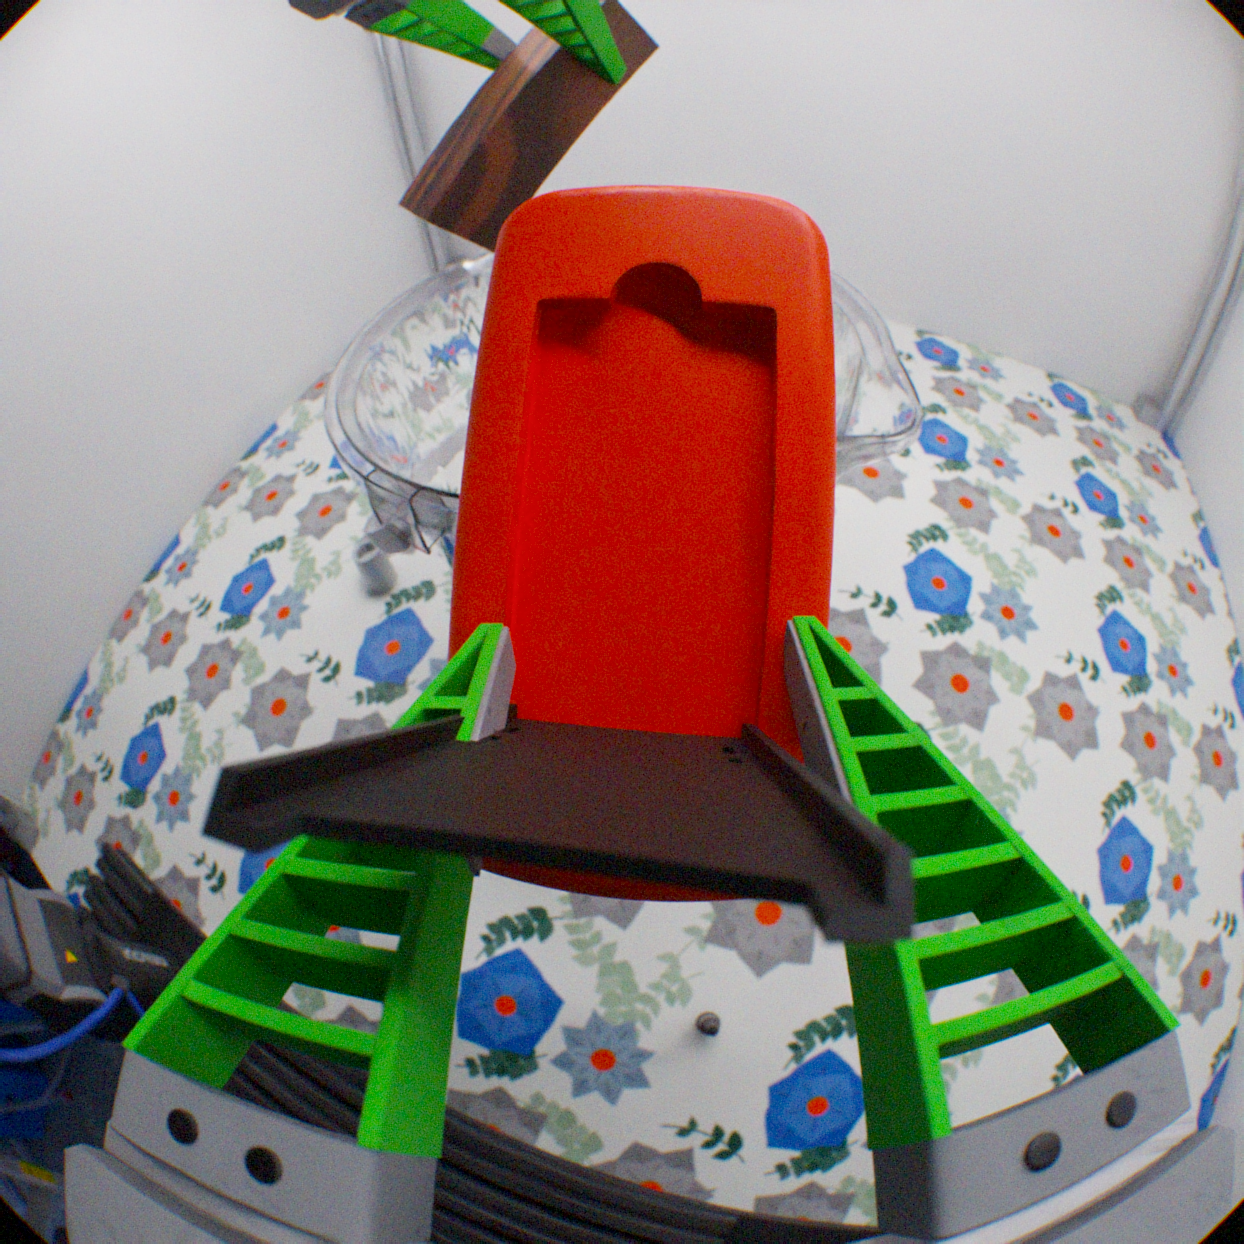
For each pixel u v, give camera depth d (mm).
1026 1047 268
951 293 673
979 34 336
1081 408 637
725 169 657
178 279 490
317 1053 51
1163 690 402
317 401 751
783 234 102
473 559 109
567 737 94
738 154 630
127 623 553
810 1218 224
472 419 110
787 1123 272
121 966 236
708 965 343
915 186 567
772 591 104
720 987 333
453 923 66
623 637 112
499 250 108
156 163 369
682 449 110
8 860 1146
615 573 112
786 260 102
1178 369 532
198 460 629
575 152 699
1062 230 504
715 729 110
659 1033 319
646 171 698
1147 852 326
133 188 361
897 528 531
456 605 110
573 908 372
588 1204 229
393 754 61
